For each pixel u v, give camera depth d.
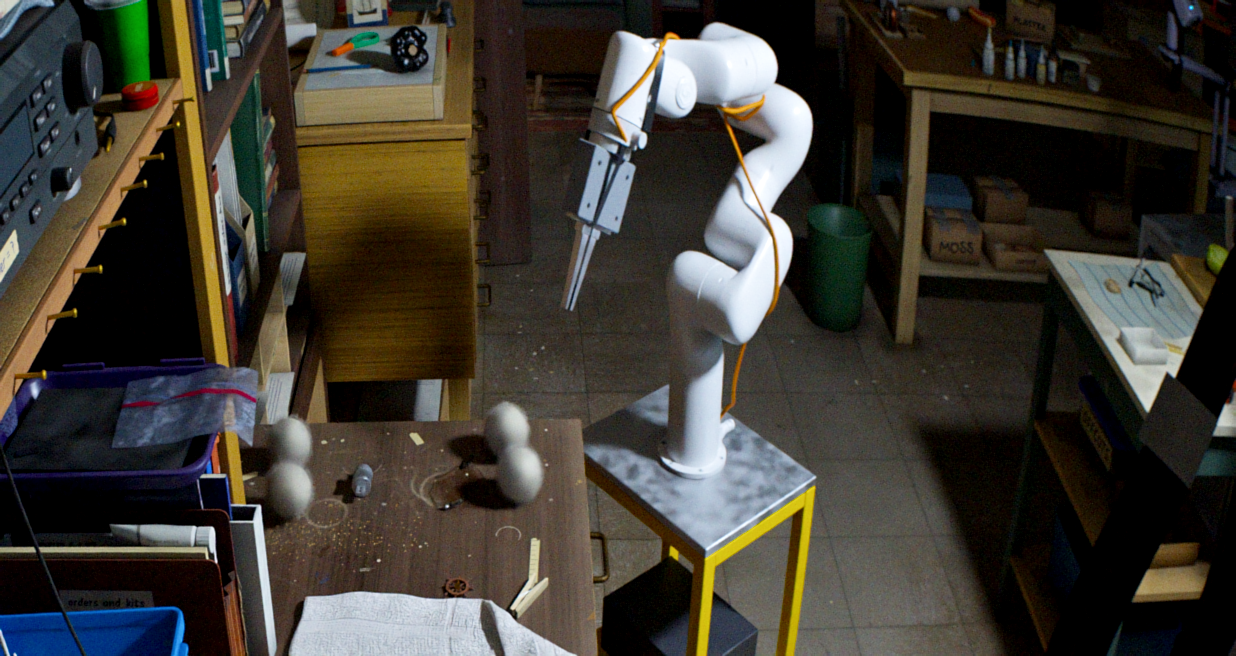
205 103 2.119
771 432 3.227
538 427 1.966
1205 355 0.309
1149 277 1.960
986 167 4.440
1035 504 2.816
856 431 3.176
